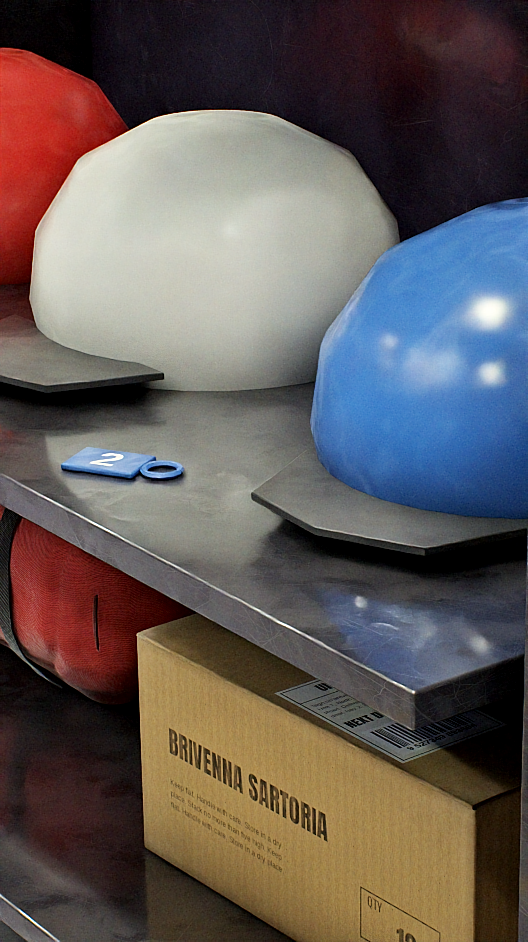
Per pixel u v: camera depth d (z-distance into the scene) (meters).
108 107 1.804
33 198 1.725
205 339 1.484
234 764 1.434
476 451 1.232
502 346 1.233
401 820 1.319
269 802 1.415
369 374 1.264
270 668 1.432
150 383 1.506
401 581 1.208
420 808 1.303
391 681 1.099
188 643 1.468
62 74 1.794
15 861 1.524
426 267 1.283
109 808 1.589
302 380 1.511
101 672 1.682
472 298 1.248
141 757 1.516
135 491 1.335
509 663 1.118
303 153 1.532
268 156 1.516
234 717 1.423
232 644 1.466
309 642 1.145
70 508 1.312
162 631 1.486
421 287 1.268
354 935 1.378
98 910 1.466
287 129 1.552
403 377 1.249
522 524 1.232
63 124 1.747
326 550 1.248
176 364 1.494
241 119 1.557
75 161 1.743
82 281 1.509
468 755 1.322
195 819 1.482
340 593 1.195
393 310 1.272
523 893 1.101
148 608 1.667
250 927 1.444
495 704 1.377
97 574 1.653
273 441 1.410
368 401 1.263
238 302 1.480
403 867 1.328
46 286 1.542
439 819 1.293
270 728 1.397
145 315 1.488
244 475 1.356
